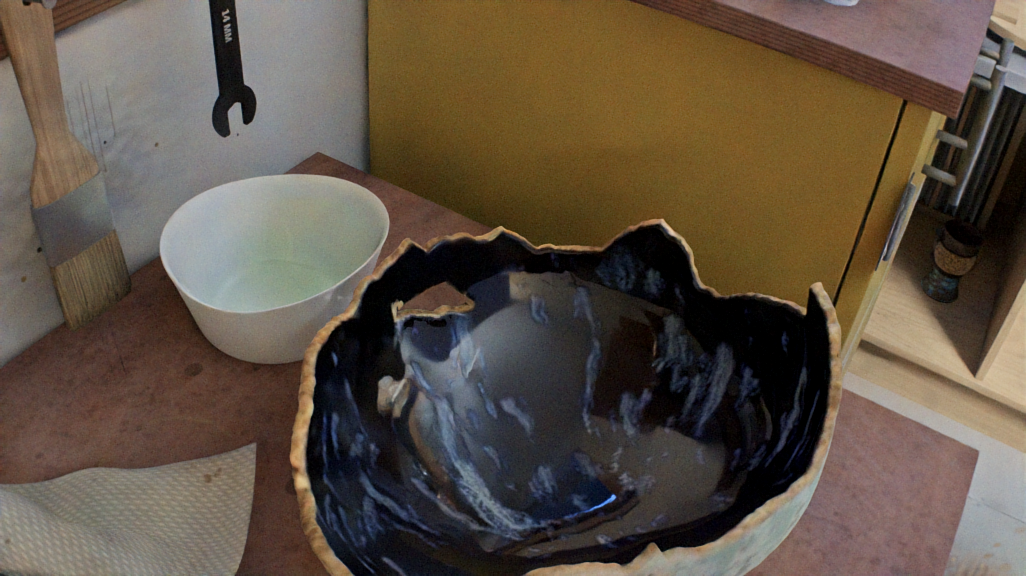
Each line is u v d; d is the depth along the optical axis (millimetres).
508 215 754
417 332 513
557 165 697
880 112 532
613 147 660
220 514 458
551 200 719
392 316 502
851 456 530
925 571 466
